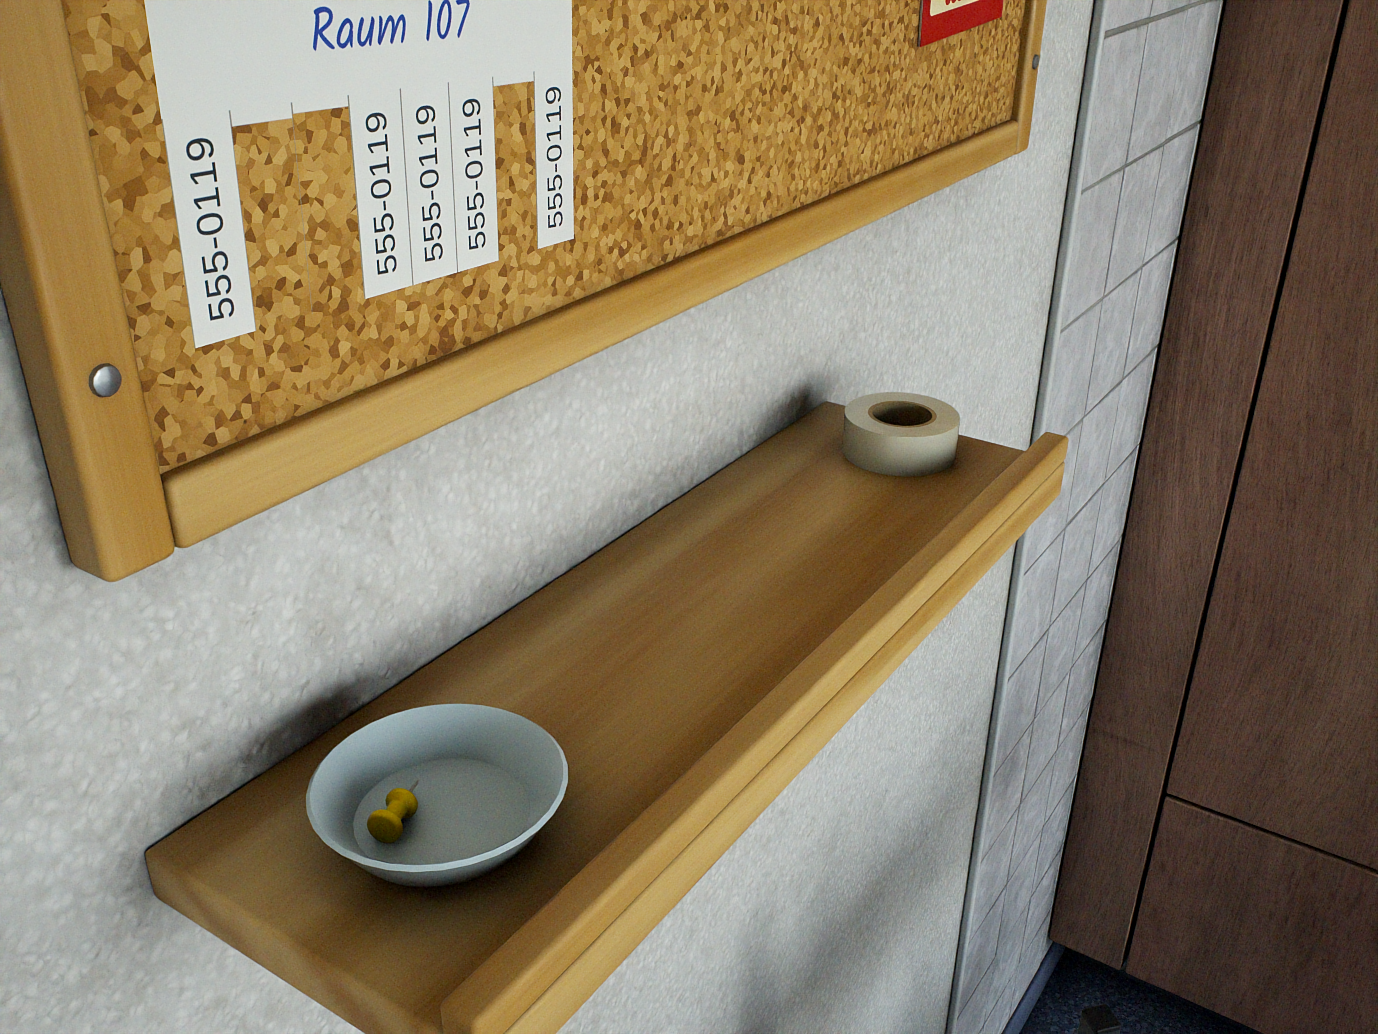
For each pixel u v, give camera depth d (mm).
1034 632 1104
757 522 530
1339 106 1044
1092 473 1125
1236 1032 1567
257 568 364
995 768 1118
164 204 297
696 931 692
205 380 319
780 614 467
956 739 1017
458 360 388
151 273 299
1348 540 1175
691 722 410
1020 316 868
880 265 659
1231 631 1273
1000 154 711
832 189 569
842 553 507
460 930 331
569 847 359
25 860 326
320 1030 444
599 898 325
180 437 317
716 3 457
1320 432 1152
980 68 670
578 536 495
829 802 811
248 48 304
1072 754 1390
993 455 589
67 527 305
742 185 505
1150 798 1401
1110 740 1401
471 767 383
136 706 342
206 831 363
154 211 295
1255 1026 1441
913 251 689
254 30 304
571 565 496
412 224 363
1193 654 1310
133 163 287
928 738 953
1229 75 1080
